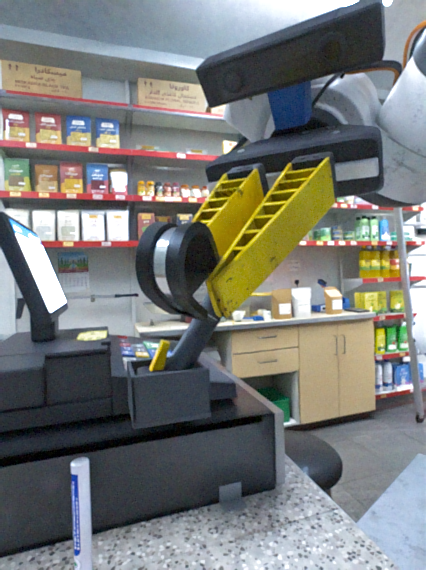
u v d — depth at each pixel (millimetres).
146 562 346
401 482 707
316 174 185
